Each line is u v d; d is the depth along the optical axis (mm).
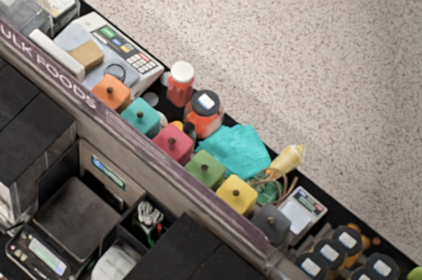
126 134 3844
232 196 3883
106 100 4041
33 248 4147
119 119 3797
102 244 3987
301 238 4407
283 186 4498
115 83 4068
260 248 3695
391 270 4110
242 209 3863
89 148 4088
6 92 4014
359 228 4421
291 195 4456
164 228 4026
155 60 4739
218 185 3983
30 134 3945
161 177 3836
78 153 4166
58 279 4163
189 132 4405
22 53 4019
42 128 3954
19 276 4454
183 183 3782
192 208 3831
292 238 3952
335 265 3974
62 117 3970
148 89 4683
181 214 3942
